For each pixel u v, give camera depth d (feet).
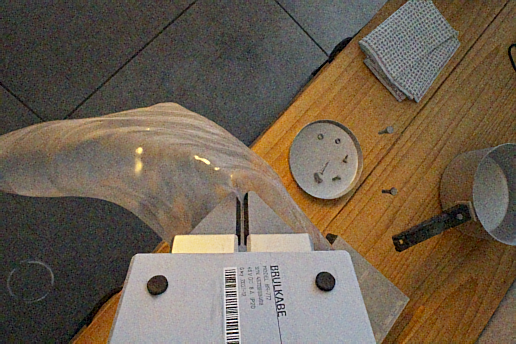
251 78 4.979
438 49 2.159
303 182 1.940
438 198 2.168
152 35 4.664
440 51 2.157
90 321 1.967
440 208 2.167
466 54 2.290
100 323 1.649
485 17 2.344
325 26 5.323
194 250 0.402
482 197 2.241
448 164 2.201
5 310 4.065
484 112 2.297
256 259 0.352
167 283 0.322
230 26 4.944
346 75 2.053
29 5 4.309
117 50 4.540
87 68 4.436
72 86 4.379
